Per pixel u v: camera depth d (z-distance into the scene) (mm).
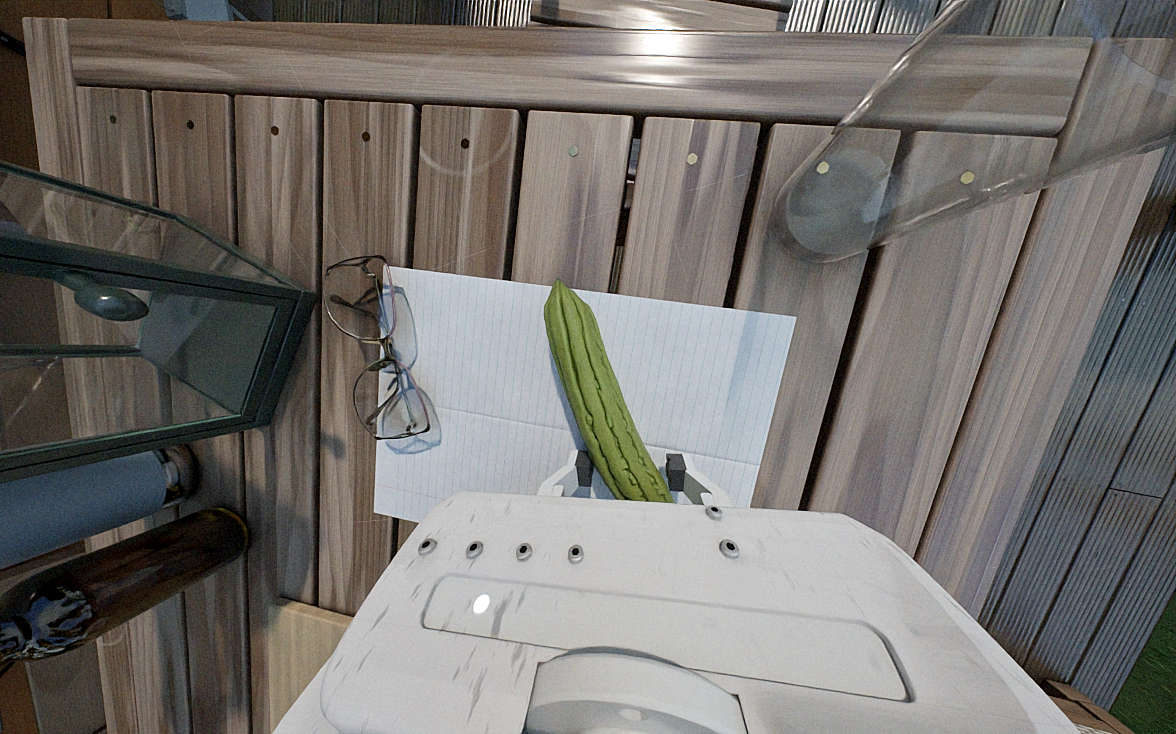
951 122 136
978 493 154
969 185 138
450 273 178
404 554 99
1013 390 146
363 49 168
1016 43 129
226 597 239
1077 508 785
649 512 109
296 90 177
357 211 181
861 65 138
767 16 375
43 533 163
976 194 138
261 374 187
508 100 162
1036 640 841
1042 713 52
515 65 158
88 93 196
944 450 154
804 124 147
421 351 187
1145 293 708
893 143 140
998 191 137
